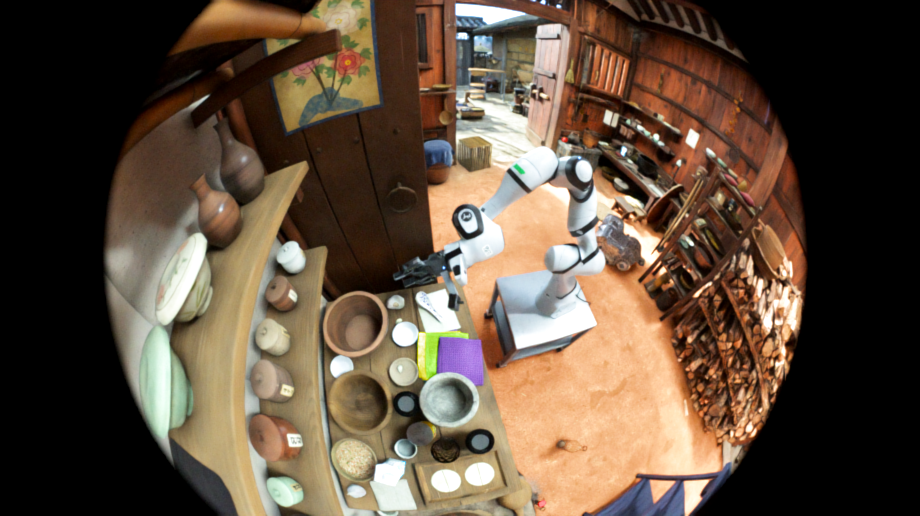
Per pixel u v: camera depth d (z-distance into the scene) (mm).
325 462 255
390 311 848
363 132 493
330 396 555
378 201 701
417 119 511
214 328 152
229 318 165
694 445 482
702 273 943
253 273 212
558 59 1889
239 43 103
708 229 897
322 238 714
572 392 1112
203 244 155
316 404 338
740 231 583
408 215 754
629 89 1996
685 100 1174
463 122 3972
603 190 2535
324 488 207
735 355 497
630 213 2093
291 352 401
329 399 548
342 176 571
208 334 144
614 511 381
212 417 82
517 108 4502
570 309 990
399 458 496
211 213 188
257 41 140
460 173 2626
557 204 2271
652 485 439
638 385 1045
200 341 134
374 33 297
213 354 131
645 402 945
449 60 1697
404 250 880
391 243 832
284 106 350
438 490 418
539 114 2834
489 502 512
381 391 616
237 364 139
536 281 1109
